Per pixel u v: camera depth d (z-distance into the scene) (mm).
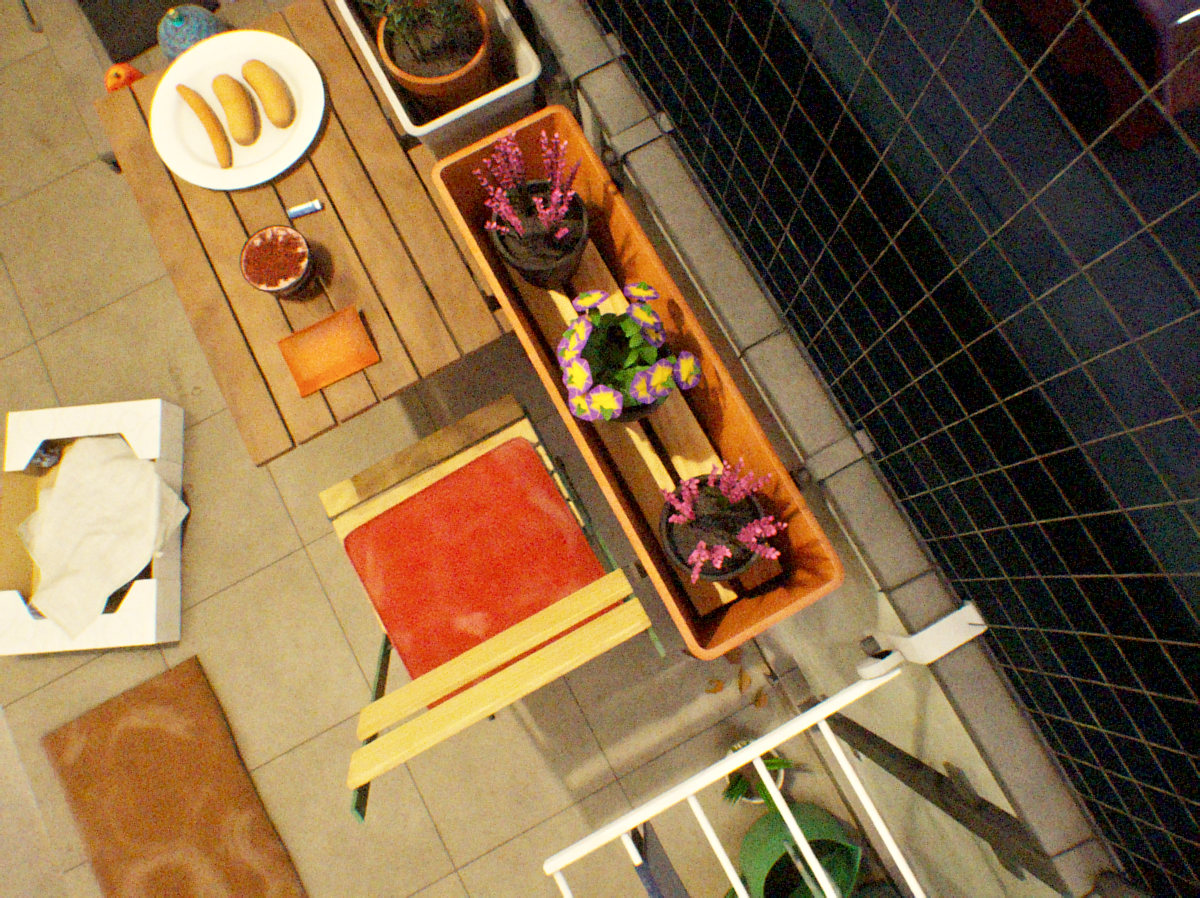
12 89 1979
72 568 1670
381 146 1113
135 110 1135
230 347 1061
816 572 767
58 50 1352
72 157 1937
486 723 1655
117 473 1707
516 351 1812
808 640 1614
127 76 1265
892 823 1507
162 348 1833
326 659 1688
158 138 1106
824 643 1612
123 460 1722
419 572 1233
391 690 1673
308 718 1665
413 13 865
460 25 857
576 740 1645
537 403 1787
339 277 1076
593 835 695
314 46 1147
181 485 1765
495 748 1645
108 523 1687
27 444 1693
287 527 1745
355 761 937
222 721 1655
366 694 1672
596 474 746
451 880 1597
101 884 1598
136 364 1827
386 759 909
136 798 1632
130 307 1855
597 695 1662
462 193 862
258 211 1099
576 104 811
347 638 1695
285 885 1592
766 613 732
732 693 1656
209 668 1689
